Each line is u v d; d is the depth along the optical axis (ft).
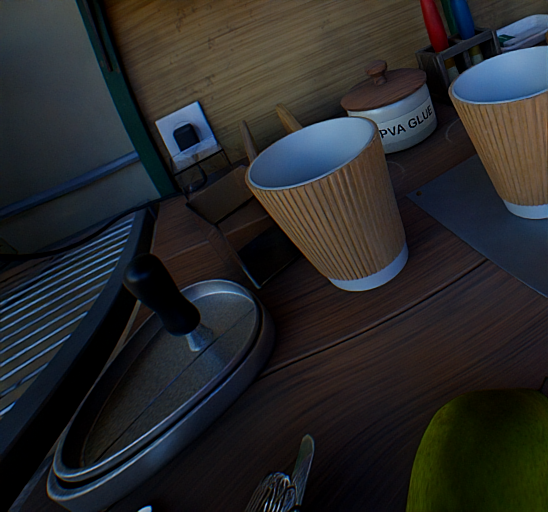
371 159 0.882
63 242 1.421
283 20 2.022
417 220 1.166
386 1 2.306
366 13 2.252
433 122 1.681
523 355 0.622
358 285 0.909
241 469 0.508
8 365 1.511
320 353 0.711
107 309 0.939
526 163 0.934
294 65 2.071
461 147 1.515
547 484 0.295
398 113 1.558
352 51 2.229
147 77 1.658
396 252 0.948
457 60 1.995
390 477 0.448
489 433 0.317
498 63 1.172
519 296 0.788
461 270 0.922
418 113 1.604
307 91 2.117
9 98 1.405
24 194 1.455
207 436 0.562
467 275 0.898
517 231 0.998
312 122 2.142
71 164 1.539
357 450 0.487
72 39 1.520
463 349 0.676
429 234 1.090
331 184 0.801
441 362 0.651
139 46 1.624
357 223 0.850
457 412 0.357
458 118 1.756
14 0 1.388
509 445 0.306
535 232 0.973
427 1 1.849
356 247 0.866
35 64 1.440
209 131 1.827
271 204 0.803
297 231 0.834
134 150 1.694
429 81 1.967
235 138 1.928
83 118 1.568
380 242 0.901
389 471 0.454
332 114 2.197
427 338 0.727
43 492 0.596
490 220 1.072
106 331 0.899
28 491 1.570
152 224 1.565
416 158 1.529
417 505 0.296
